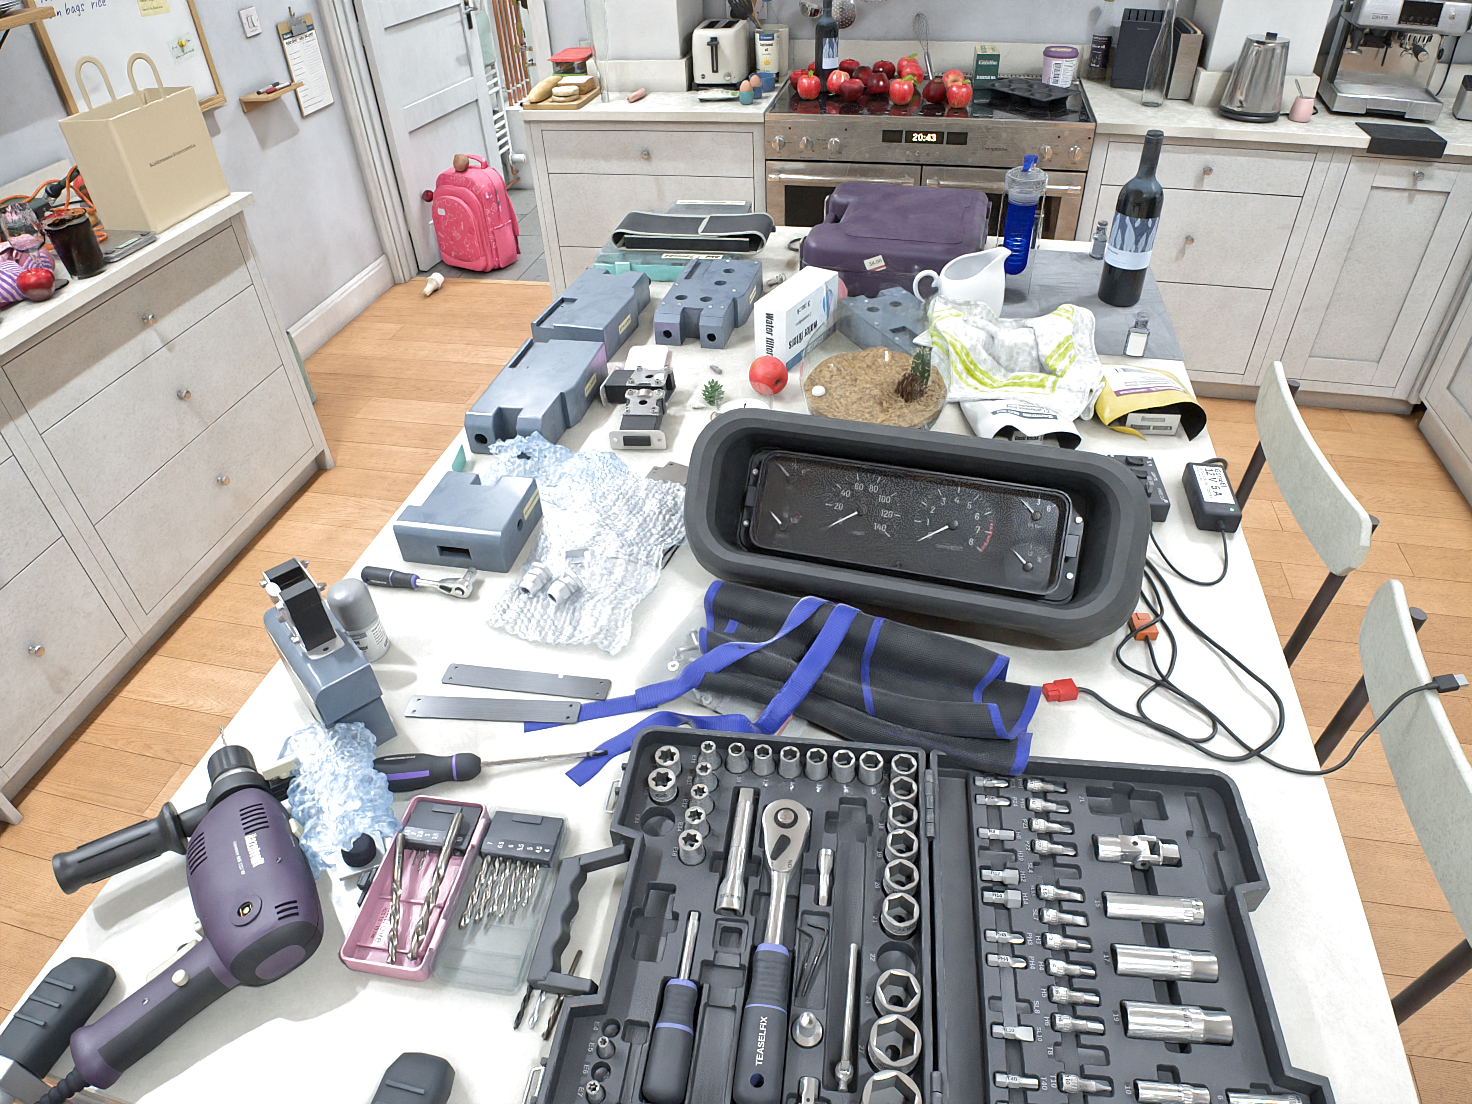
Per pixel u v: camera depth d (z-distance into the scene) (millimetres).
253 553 2650
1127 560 867
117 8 2551
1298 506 1167
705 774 821
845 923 740
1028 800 808
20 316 1838
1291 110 2555
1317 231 2641
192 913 777
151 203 2149
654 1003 683
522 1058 676
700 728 907
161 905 783
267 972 693
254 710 960
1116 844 758
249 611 2452
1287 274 2741
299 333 3560
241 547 2663
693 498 985
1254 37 2474
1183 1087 610
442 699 961
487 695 966
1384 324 2770
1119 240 1553
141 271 2135
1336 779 1885
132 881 802
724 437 973
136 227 2175
